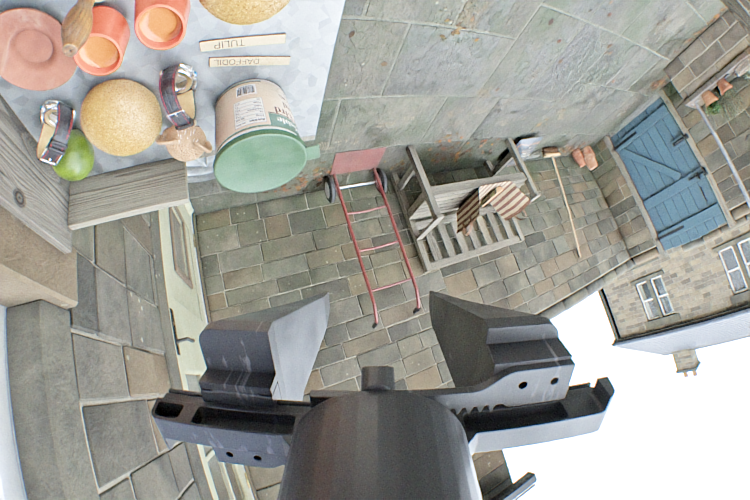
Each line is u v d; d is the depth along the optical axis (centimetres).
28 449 29.4
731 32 183.7
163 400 10.2
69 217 44.7
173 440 10.2
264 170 50.6
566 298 318.9
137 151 41.8
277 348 11.4
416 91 196.7
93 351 51.6
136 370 69.4
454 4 141.1
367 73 168.9
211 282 217.4
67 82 31.7
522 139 313.8
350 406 8.0
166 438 9.7
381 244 270.9
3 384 30.4
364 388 8.5
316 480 6.2
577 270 337.2
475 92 216.4
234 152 43.7
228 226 235.8
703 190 281.0
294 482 6.5
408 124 227.9
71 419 37.3
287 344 12.3
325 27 43.6
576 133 345.2
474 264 294.7
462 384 13.2
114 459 46.4
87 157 38.9
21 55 24.6
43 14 22.0
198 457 96.0
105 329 58.6
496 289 292.0
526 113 266.3
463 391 9.8
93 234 62.6
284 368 12.0
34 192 35.0
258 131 42.5
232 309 215.9
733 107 223.0
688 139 284.7
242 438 9.5
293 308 13.6
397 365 238.3
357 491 5.7
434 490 5.9
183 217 191.9
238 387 10.4
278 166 51.1
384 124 218.4
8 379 31.7
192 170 107.9
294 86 52.2
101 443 44.0
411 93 197.0
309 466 6.7
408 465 6.3
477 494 6.7
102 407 48.8
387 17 138.2
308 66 49.3
